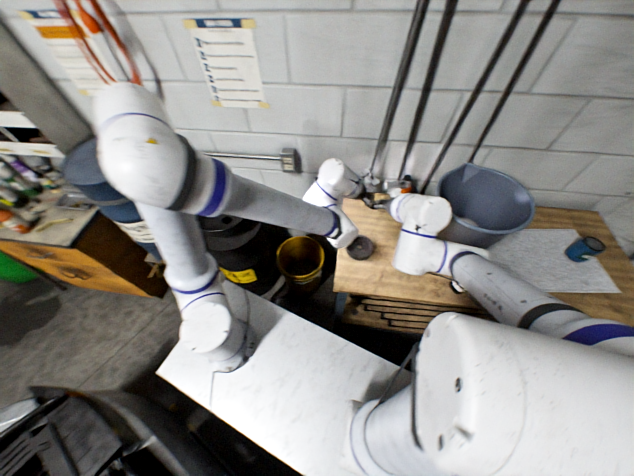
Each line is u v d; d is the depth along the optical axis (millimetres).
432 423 191
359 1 673
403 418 305
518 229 737
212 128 1083
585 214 1108
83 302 1795
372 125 966
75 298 1815
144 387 1473
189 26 776
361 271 984
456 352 179
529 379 155
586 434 139
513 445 144
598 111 806
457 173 914
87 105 1073
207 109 1010
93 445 734
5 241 1212
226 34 781
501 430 146
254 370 933
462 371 165
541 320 324
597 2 604
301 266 1835
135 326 1683
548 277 938
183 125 1091
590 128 854
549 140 911
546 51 700
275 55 813
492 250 1013
